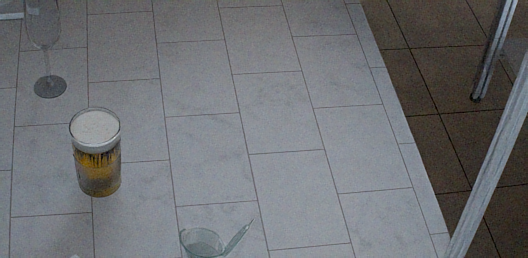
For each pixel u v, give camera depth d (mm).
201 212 1251
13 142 1314
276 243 1224
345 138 1383
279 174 1317
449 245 1133
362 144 1377
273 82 1462
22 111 1363
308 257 1211
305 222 1255
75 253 1178
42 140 1322
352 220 1265
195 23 1556
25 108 1368
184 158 1323
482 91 2514
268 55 1510
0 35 1491
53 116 1361
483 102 2552
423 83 2588
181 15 1569
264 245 1219
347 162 1347
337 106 1434
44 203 1235
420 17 2822
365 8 2827
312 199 1287
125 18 1551
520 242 2179
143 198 1260
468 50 2723
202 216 1246
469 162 2370
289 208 1271
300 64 1501
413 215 1281
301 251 1217
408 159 1362
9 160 1287
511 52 2373
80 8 1562
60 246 1184
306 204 1279
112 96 1405
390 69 2619
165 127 1366
